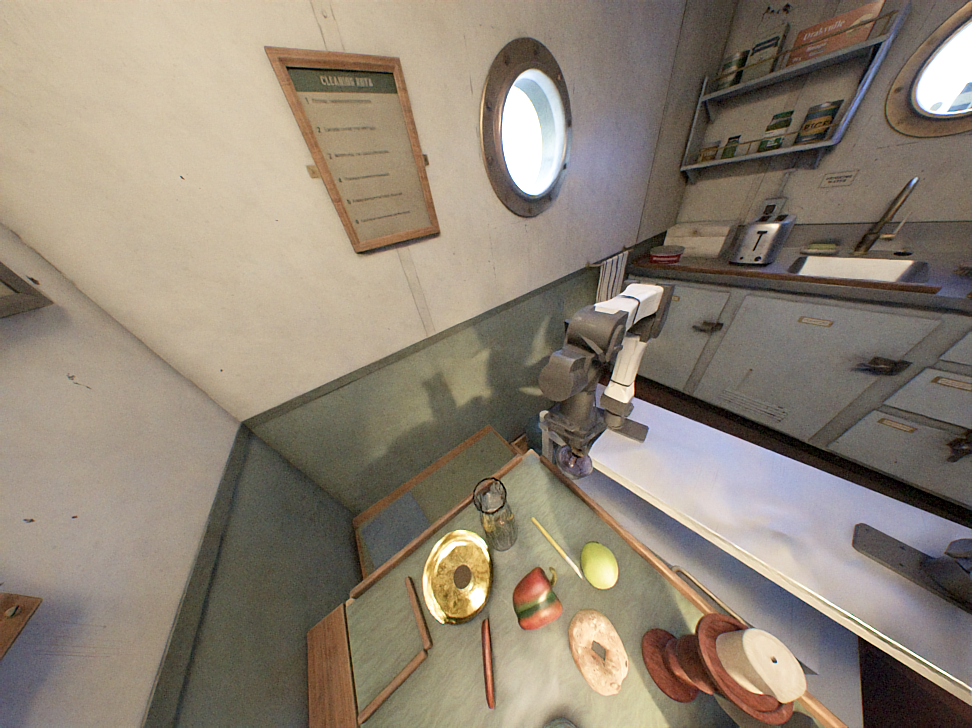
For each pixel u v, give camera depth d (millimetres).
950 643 337
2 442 235
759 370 1189
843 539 449
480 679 379
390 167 570
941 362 796
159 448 383
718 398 1395
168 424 419
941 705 634
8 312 277
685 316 1347
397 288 706
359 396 776
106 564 260
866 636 374
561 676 369
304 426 711
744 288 1112
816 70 998
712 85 1179
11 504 221
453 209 707
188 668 277
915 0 801
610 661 359
